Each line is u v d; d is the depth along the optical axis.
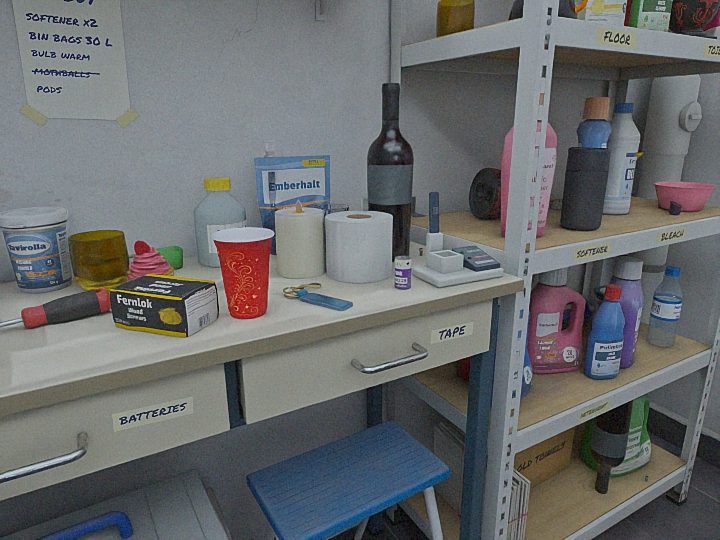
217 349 0.567
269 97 0.967
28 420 0.497
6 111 0.768
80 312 0.642
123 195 0.880
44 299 0.725
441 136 1.199
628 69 1.406
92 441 0.534
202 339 0.587
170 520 0.770
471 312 0.782
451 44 0.901
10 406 0.474
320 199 0.986
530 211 0.819
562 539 1.177
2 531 0.917
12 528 0.924
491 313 0.806
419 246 1.018
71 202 0.843
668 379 1.223
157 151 0.890
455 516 1.247
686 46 0.926
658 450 1.491
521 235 0.823
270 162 0.918
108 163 0.856
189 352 0.554
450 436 1.244
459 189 1.269
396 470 0.954
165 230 0.931
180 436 0.584
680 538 1.337
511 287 0.795
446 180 1.240
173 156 0.906
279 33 0.947
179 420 0.579
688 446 1.432
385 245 0.789
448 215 1.188
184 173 0.923
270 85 0.963
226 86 0.922
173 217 0.932
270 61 0.951
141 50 0.839
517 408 0.935
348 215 0.823
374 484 0.919
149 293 0.592
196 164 0.930
